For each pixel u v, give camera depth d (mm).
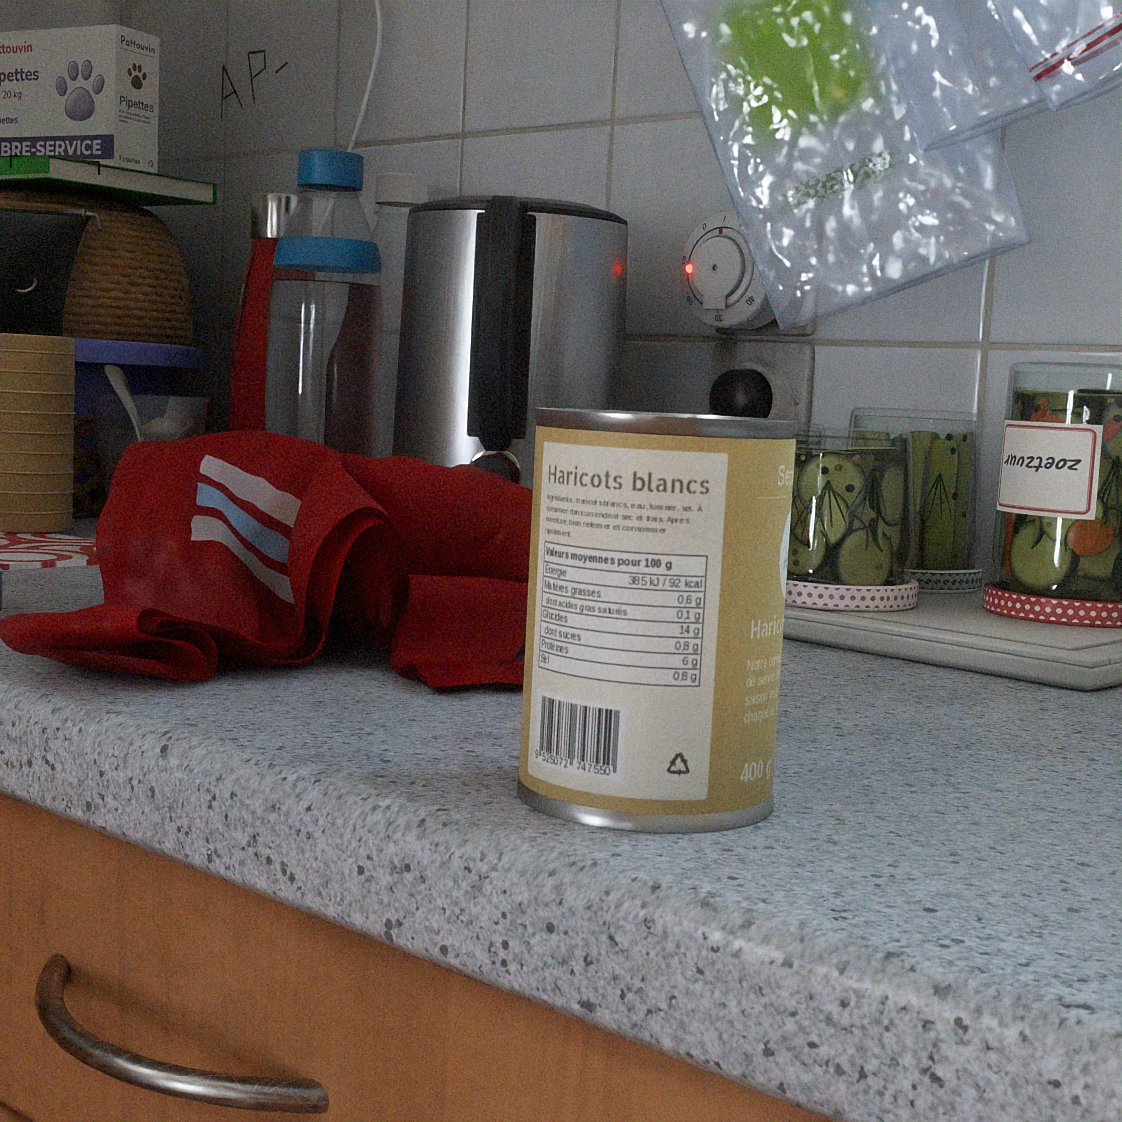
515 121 1230
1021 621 785
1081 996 326
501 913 413
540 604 443
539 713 444
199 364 1305
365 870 448
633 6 1150
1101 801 490
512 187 1235
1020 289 965
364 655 679
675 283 1136
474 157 1261
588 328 996
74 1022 561
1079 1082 312
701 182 1117
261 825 478
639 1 1146
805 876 397
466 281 981
